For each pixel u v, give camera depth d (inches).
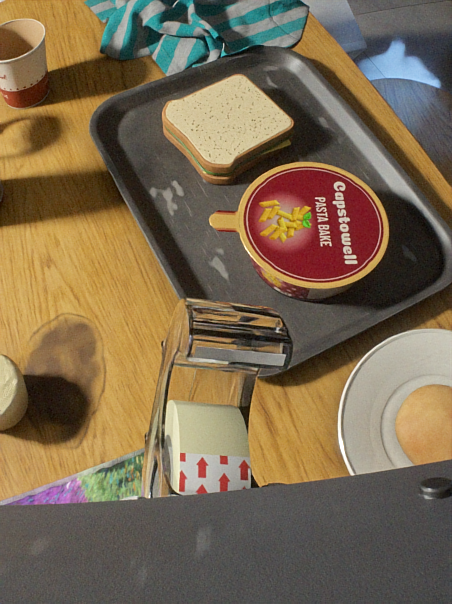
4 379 20.45
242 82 27.51
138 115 28.21
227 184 26.32
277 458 21.31
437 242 25.01
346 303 23.92
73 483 20.74
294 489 4.42
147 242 25.21
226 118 26.46
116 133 27.69
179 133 26.11
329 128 27.99
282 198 23.58
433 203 26.34
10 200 26.15
